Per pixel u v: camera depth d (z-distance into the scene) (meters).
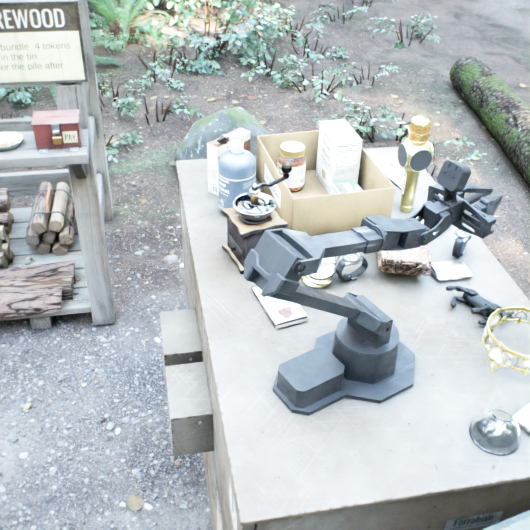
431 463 1.177
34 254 3.099
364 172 1.875
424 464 1.175
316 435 1.219
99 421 2.444
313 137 1.963
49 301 2.757
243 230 1.542
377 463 1.174
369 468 1.165
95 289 2.747
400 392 1.308
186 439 1.581
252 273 1.085
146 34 5.756
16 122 3.159
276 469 1.157
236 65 5.449
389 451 1.195
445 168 1.219
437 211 1.228
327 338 1.415
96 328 2.849
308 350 1.398
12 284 2.811
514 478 1.158
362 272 1.601
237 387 1.308
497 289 1.587
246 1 5.092
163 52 5.647
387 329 1.262
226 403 1.274
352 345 1.293
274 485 1.131
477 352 1.410
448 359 1.390
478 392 1.318
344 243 1.120
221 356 1.375
